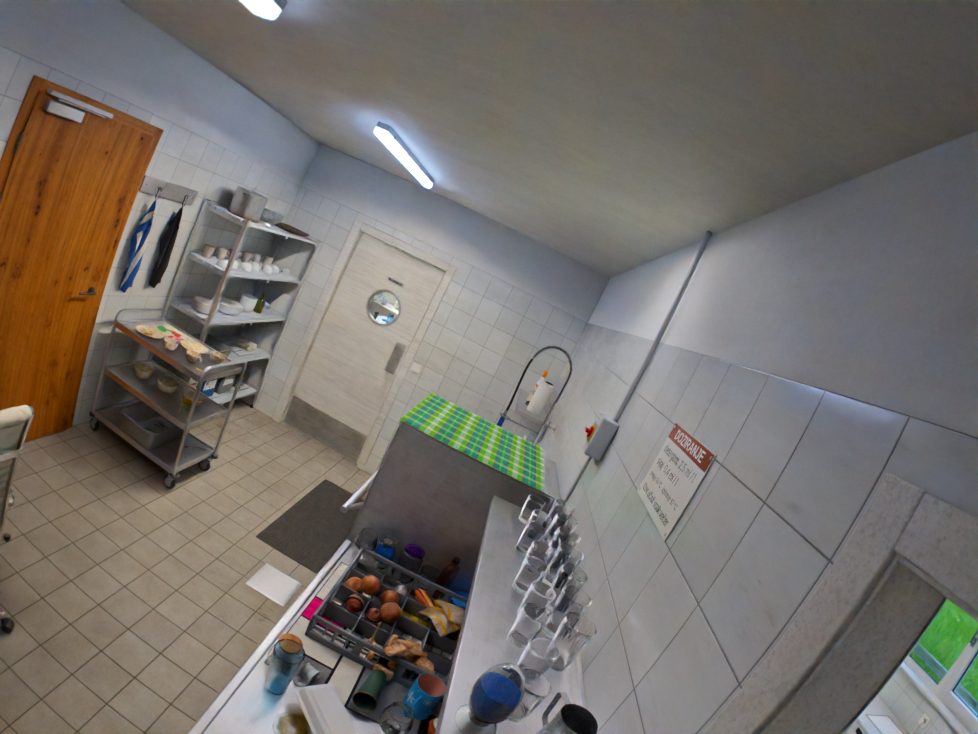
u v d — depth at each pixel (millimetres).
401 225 4367
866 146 703
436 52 1266
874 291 645
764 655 509
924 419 451
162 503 2675
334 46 1525
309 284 4481
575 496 1833
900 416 485
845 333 685
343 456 4684
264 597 2459
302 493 3698
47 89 1569
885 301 608
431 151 2650
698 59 762
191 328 3775
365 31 1294
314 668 1234
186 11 1612
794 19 534
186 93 2501
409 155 2898
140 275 2904
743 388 949
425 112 1929
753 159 1008
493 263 4338
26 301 2001
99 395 2942
